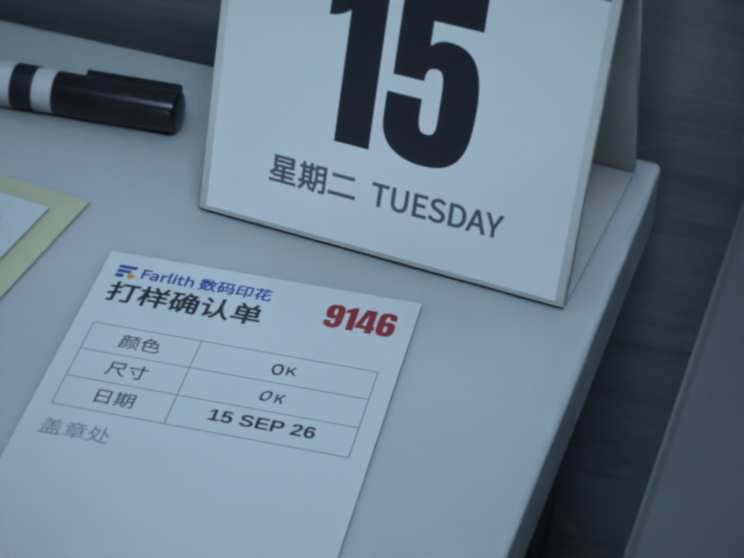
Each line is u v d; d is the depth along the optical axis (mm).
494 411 600
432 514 567
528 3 606
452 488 575
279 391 604
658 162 727
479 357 619
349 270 651
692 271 751
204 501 567
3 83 709
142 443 585
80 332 623
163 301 635
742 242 537
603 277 651
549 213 626
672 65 700
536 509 593
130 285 641
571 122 614
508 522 565
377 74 632
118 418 593
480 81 620
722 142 712
